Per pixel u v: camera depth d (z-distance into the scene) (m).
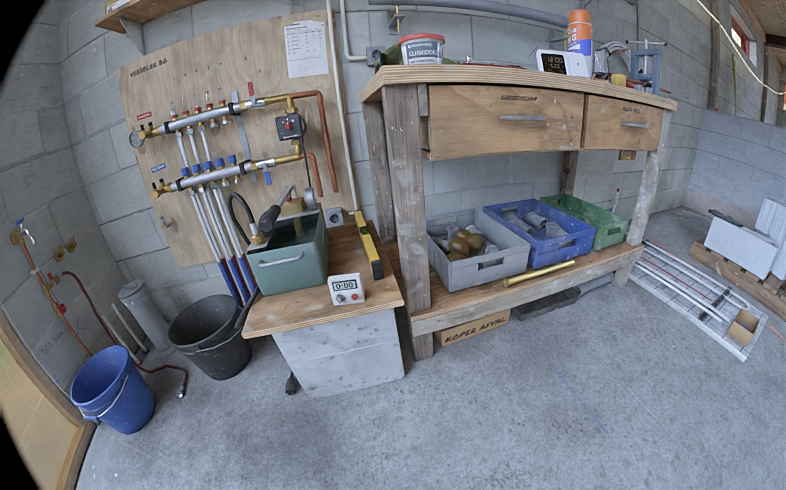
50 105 0.404
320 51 0.804
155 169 0.778
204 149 0.824
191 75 0.687
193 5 0.574
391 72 0.453
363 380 0.779
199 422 0.642
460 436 0.639
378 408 0.733
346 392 0.786
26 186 0.350
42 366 0.343
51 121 0.431
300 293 0.596
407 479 0.544
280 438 0.635
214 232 0.974
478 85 0.521
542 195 1.415
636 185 1.645
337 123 0.946
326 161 1.000
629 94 0.621
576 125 0.634
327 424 0.685
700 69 1.343
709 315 0.808
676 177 1.792
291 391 0.763
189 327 0.829
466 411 0.706
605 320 0.952
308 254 0.574
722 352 0.662
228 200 0.558
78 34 0.377
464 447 0.610
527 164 1.294
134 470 0.428
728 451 0.367
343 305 0.550
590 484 0.460
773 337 0.601
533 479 0.507
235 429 0.643
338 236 0.868
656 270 1.091
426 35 0.457
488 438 0.625
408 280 0.715
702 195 1.797
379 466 0.576
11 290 0.270
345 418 0.704
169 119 0.724
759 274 0.810
